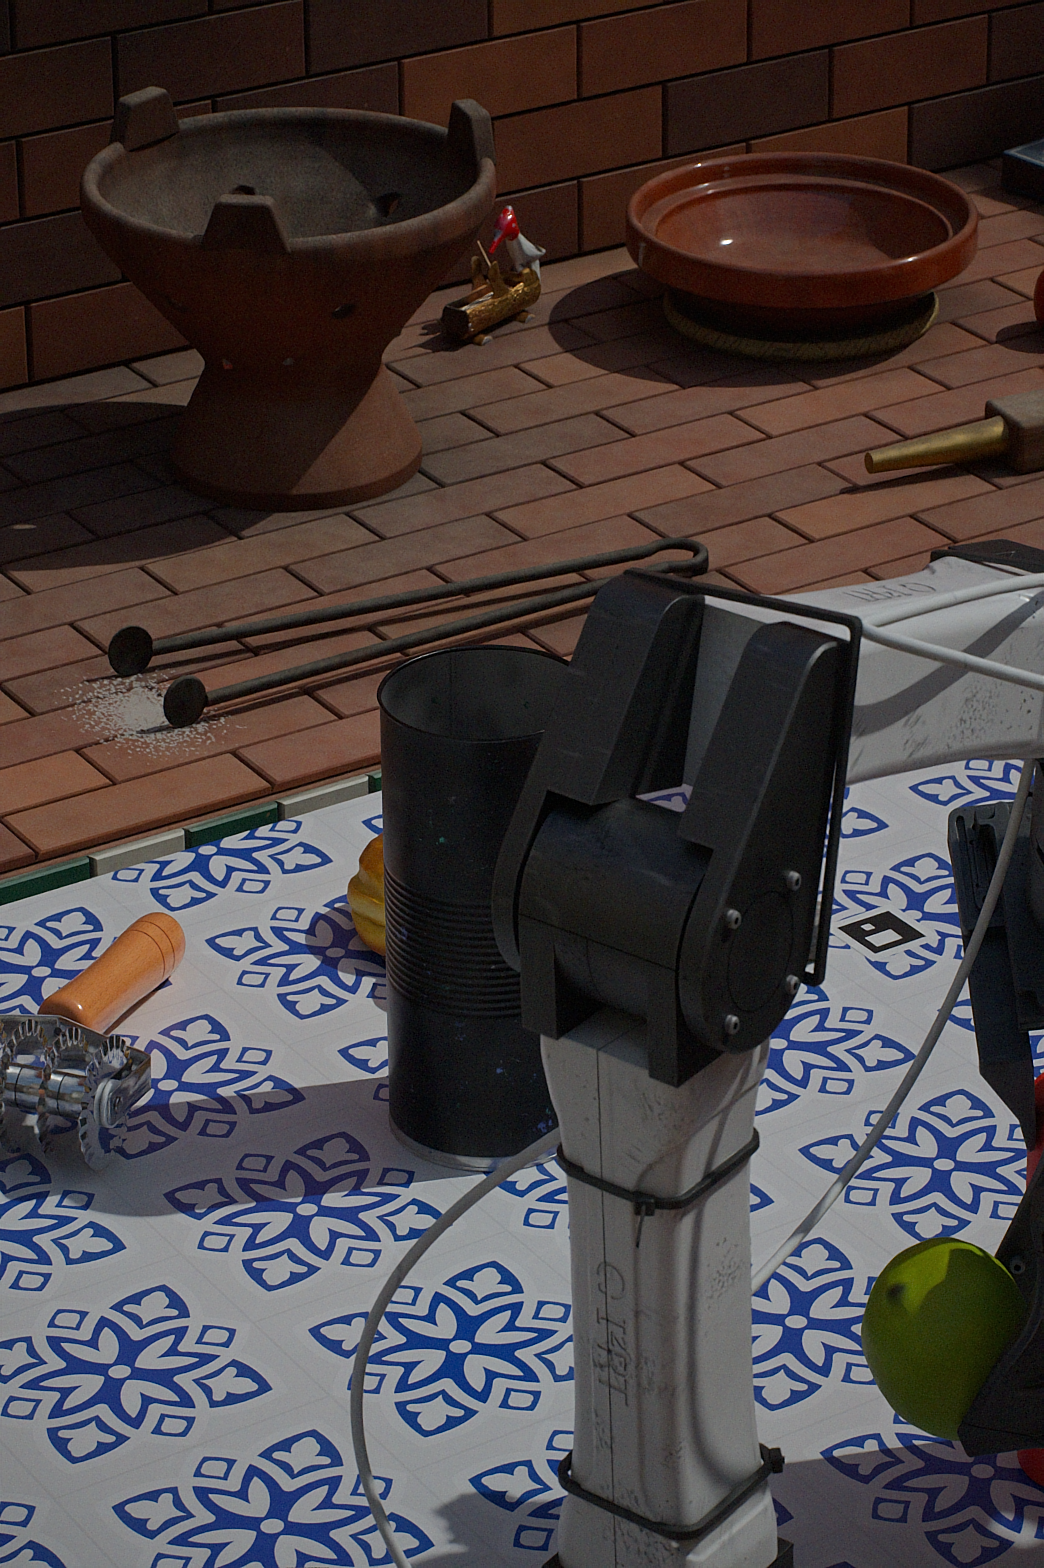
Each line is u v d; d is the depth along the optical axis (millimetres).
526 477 3004
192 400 3006
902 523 2928
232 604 2827
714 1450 1598
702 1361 1580
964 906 1857
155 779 2615
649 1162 1536
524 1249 2124
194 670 2744
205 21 3141
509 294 3237
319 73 3212
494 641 2775
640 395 3129
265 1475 1966
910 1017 2314
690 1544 1594
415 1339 2058
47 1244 2133
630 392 3134
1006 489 2975
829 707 1511
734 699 1507
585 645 1543
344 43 3206
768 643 1508
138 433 3080
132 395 3140
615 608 1541
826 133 3460
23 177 3101
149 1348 2054
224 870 2466
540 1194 2167
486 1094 2171
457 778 2114
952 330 3232
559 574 2833
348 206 3061
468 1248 2126
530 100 3305
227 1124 2228
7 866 2528
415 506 2963
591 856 1518
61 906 2431
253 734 2666
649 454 3035
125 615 2814
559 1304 2083
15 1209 2161
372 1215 2152
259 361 2931
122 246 2884
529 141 3317
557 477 3003
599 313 3272
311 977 2359
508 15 3273
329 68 3206
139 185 3020
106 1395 2021
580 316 3269
